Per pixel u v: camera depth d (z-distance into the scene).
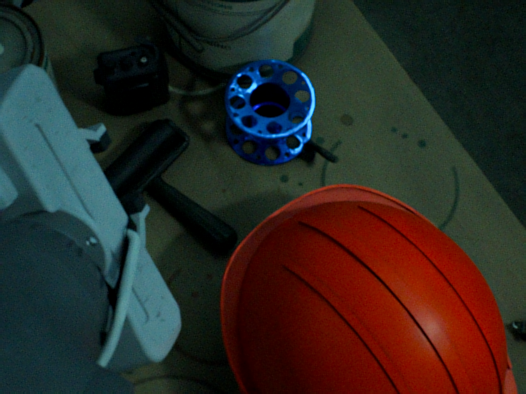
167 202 1.091
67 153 0.657
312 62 1.159
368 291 0.844
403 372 0.835
